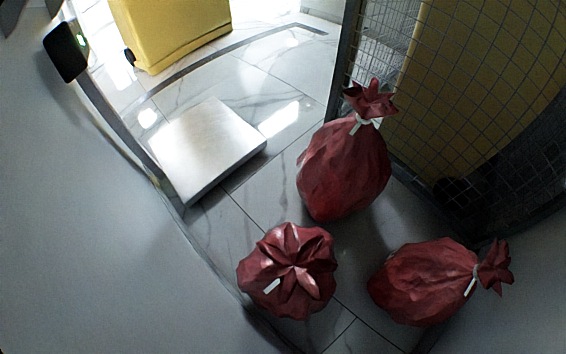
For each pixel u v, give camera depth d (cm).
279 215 68.1
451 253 32.5
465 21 25.5
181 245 45.9
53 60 14.6
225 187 72.9
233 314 36.8
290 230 27.8
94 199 19.9
